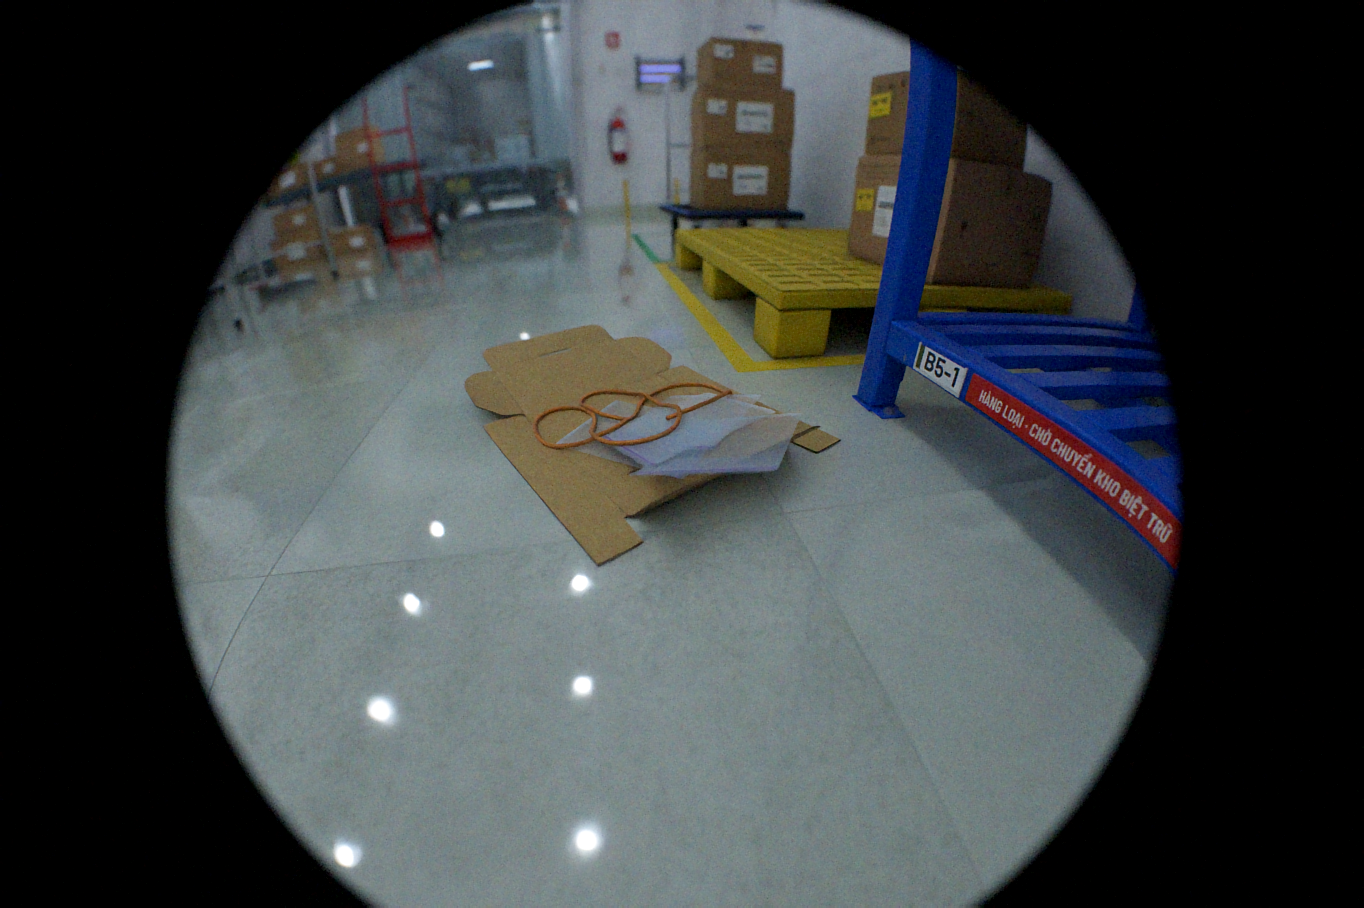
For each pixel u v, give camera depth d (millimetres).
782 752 304
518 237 3090
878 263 1097
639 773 295
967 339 604
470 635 388
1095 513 503
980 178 789
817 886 236
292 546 482
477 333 1132
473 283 1709
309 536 497
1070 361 548
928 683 341
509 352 845
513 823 268
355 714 323
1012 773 277
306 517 527
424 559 467
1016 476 571
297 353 1109
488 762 299
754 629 390
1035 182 792
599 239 2724
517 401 747
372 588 432
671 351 974
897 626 387
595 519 510
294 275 2631
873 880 235
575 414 727
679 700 339
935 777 282
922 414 717
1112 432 377
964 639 372
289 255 3038
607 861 251
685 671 359
